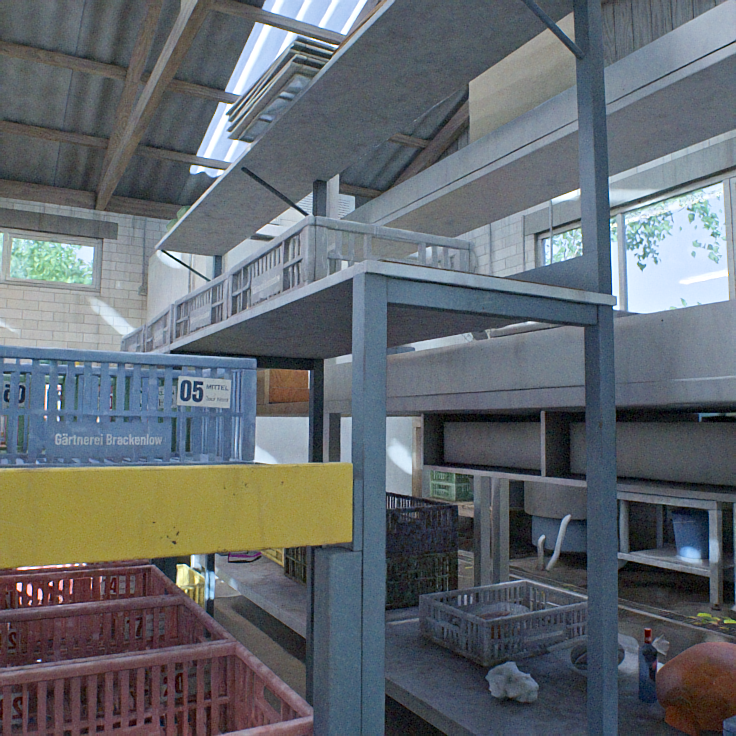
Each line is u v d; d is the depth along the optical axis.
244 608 2.946
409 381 1.537
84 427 0.873
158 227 6.266
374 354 0.757
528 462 1.471
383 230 1.041
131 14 4.457
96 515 0.599
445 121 5.974
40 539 0.574
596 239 0.950
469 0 1.028
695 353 0.906
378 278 0.767
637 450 1.221
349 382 1.795
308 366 1.768
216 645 0.977
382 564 0.743
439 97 1.348
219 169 5.994
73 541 0.587
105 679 0.895
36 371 0.850
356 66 1.231
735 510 2.843
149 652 0.944
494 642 1.659
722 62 0.895
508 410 1.368
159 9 4.158
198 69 5.000
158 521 0.625
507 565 2.198
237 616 2.820
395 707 1.916
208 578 2.545
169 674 0.937
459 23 1.090
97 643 1.172
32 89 4.931
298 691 2.027
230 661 0.980
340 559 0.713
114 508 0.607
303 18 4.701
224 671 0.998
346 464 0.725
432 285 0.807
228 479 0.661
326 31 4.741
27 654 1.134
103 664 0.895
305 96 1.348
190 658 0.952
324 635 0.709
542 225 4.826
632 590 3.276
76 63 4.647
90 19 4.393
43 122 5.236
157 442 0.917
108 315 5.994
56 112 5.183
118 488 0.610
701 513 3.343
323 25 4.788
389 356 1.620
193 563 3.115
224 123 5.609
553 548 3.743
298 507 0.694
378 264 0.763
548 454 1.366
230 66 4.988
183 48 3.368
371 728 0.722
